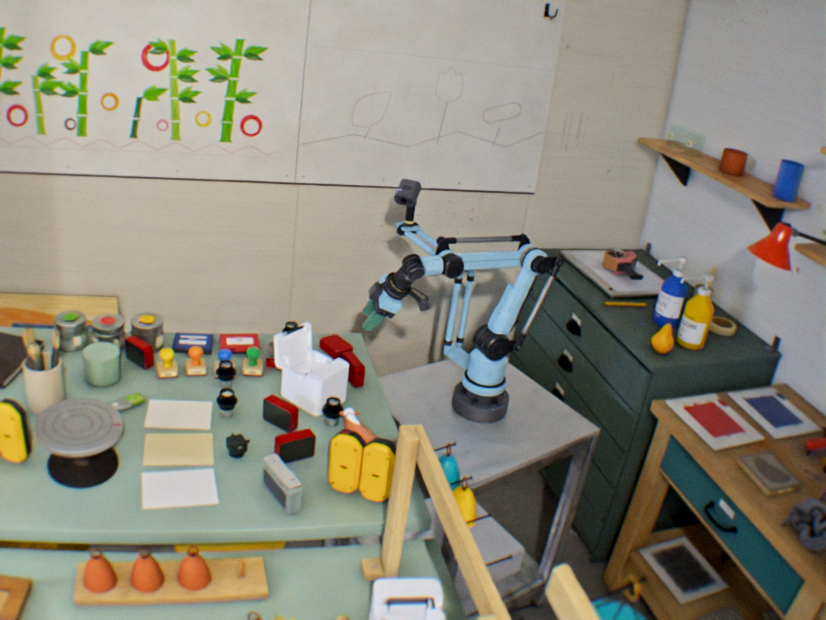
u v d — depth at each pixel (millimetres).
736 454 1764
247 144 2506
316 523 1254
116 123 2362
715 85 2604
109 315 1732
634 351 2144
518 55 2654
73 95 2291
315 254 2718
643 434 2137
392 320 2898
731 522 1655
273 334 1919
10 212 2363
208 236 2586
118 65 2301
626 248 3082
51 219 2412
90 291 2535
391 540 1163
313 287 2761
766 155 2325
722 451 1774
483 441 1775
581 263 2748
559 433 1841
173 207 2517
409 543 1290
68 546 1521
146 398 1547
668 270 2841
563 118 2795
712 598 1903
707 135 2650
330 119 2554
